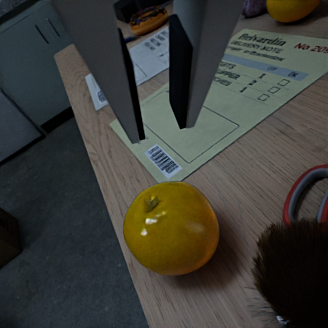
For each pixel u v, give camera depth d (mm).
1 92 2024
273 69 366
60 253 1349
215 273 218
